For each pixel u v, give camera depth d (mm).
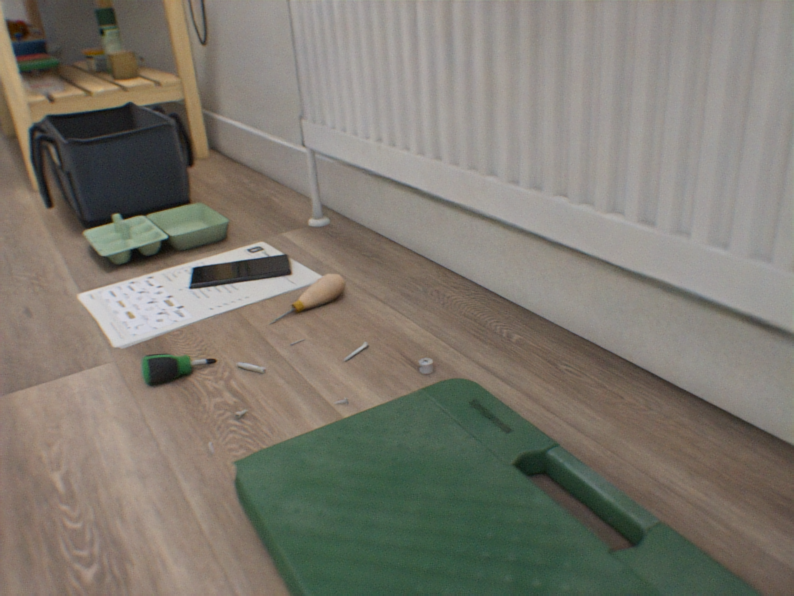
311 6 974
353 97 944
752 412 627
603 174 592
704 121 496
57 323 938
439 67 749
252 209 1339
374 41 858
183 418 710
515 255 861
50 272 1114
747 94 468
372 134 917
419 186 851
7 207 1484
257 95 1503
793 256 468
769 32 438
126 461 652
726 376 641
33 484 630
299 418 696
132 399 750
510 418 627
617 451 614
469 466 573
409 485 559
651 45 517
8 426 719
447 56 735
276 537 514
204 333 880
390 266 1034
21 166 1840
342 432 625
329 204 1299
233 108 1662
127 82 1678
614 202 597
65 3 2349
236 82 1593
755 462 588
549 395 701
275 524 527
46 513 594
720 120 485
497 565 474
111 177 1235
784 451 597
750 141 470
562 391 705
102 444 679
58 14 2349
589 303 772
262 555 534
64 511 594
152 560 536
